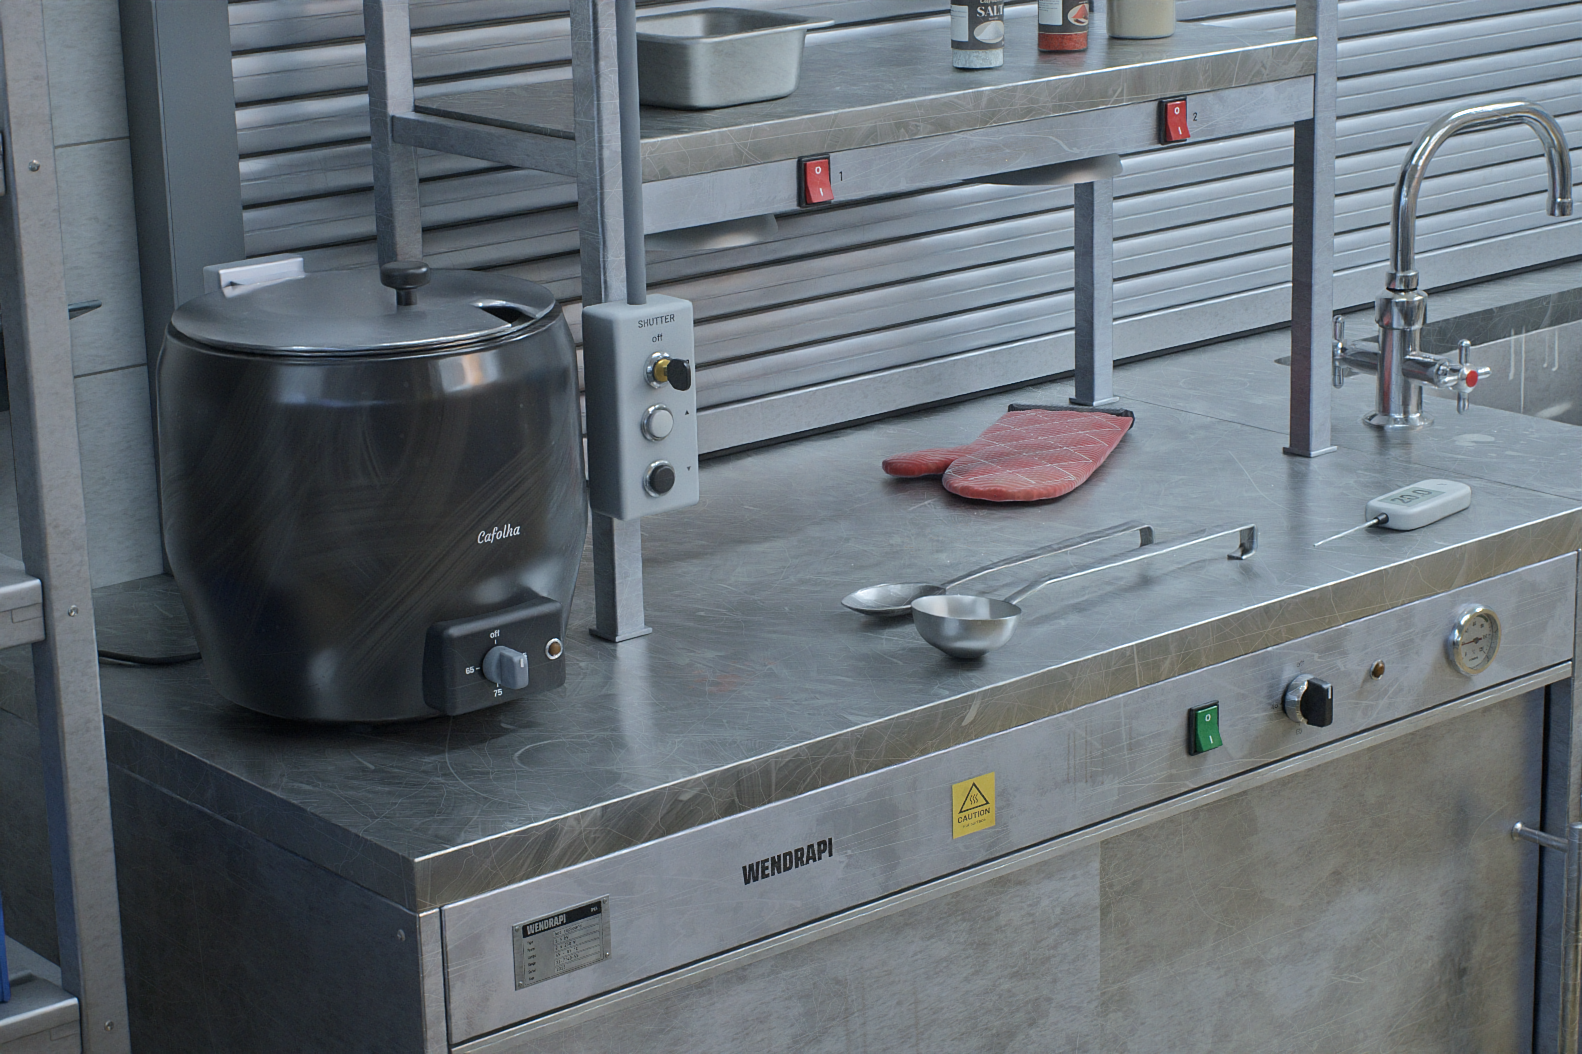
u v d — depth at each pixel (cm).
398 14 287.3
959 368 352.8
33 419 227.6
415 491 246.4
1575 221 416.2
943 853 263.5
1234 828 290.1
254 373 245.5
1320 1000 302.4
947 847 263.7
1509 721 312.8
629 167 264.8
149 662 273.7
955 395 353.3
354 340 245.4
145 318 293.5
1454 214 401.5
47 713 234.4
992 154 294.2
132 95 287.7
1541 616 308.1
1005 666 267.9
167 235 287.7
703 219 274.7
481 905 234.8
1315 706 285.8
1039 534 304.8
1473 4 395.7
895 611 279.0
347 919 239.0
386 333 246.7
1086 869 275.3
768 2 327.3
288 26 293.2
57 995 239.5
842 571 294.9
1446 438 334.7
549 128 275.9
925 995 265.9
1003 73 299.7
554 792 242.4
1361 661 292.5
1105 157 318.9
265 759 251.0
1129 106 304.0
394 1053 237.5
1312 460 327.7
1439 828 309.0
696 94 281.6
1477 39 397.4
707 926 248.9
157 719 260.6
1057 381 362.8
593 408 268.9
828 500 318.0
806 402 339.9
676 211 272.8
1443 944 312.7
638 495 269.1
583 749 251.3
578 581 294.0
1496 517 306.4
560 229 316.3
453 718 259.0
